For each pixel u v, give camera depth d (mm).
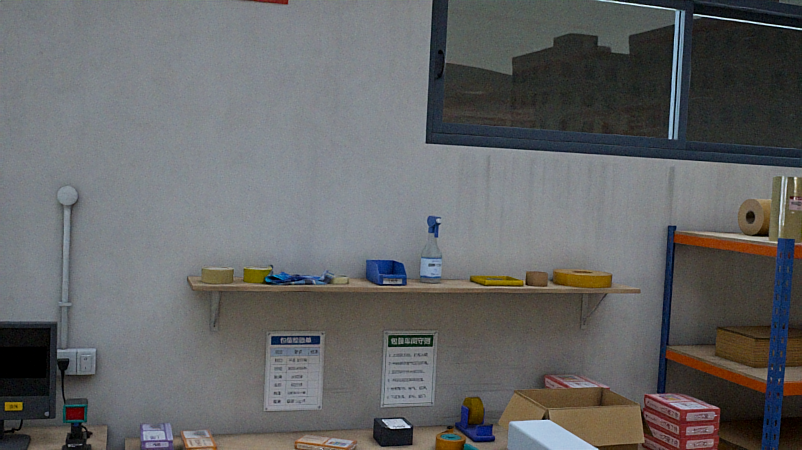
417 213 3325
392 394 3340
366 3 3209
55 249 2938
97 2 2925
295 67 3146
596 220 3564
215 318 3078
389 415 3347
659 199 3649
